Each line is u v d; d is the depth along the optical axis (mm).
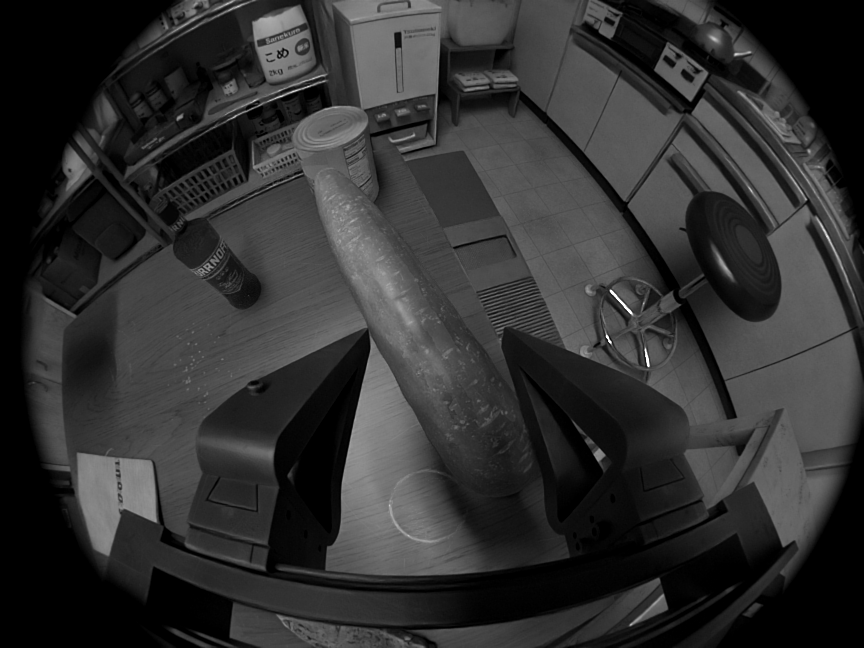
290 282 312
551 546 243
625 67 758
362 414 275
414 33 744
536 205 1231
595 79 946
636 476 55
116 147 726
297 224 335
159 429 250
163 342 282
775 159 445
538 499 258
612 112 976
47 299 626
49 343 618
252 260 318
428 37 775
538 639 207
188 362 277
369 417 275
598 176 1280
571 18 820
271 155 1106
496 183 1257
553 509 87
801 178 392
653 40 606
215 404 267
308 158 253
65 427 222
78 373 253
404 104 1040
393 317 112
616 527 55
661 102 721
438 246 332
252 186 1199
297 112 1105
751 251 481
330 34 898
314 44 878
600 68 887
